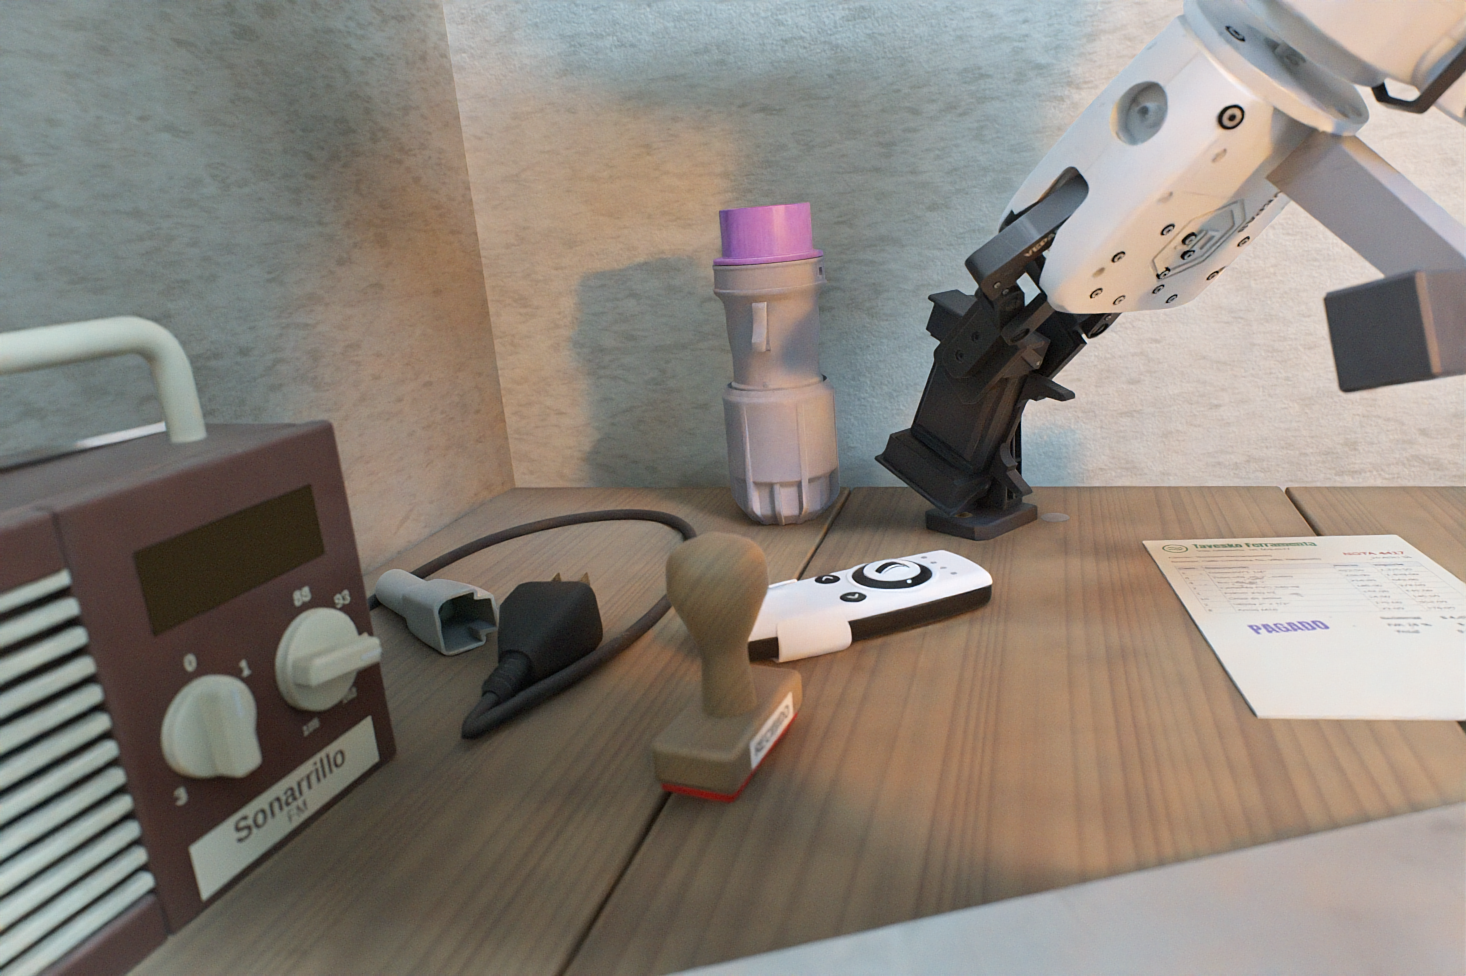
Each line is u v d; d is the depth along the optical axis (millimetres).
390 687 393
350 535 318
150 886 257
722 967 214
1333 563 428
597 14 608
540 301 671
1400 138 515
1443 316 281
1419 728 307
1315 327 549
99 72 404
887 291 606
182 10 443
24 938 228
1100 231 366
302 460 299
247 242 477
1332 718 316
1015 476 494
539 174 646
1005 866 261
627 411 676
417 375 605
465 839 292
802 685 365
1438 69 313
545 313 673
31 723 228
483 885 272
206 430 311
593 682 382
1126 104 360
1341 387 296
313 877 282
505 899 265
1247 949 207
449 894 269
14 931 228
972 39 556
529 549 540
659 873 270
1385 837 237
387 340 578
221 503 273
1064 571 448
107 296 407
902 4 560
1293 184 348
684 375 658
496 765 330
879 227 597
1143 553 460
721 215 510
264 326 487
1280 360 558
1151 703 333
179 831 263
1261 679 340
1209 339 565
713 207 621
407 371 596
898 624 393
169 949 259
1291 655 354
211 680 266
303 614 300
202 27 453
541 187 649
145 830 254
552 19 616
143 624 252
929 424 503
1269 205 391
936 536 505
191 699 260
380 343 572
